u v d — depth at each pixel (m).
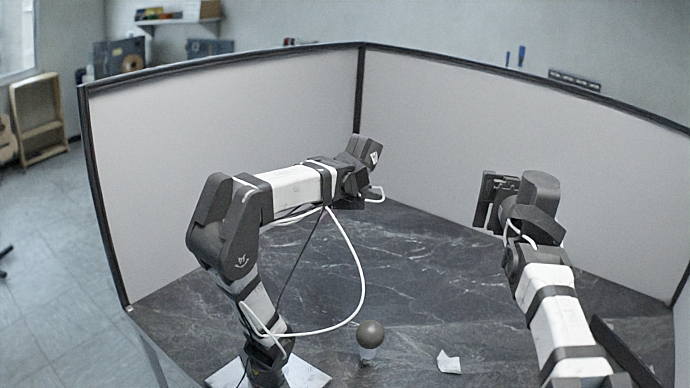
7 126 3.102
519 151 1.213
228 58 0.959
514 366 0.839
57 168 3.465
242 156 1.137
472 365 0.850
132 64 3.190
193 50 3.182
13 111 3.181
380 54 1.393
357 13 2.293
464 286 1.114
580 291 1.086
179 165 0.966
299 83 1.231
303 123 1.309
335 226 1.372
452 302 1.052
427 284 1.119
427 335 0.940
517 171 1.238
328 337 0.923
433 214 1.483
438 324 0.975
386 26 2.226
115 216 0.849
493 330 0.953
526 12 1.760
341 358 0.866
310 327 0.949
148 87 0.822
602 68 1.635
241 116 1.086
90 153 0.736
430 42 2.119
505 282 1.132
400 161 1.496
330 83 1.354
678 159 0.880
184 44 3.249
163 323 0.905
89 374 1.494
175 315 0.936
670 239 0.956
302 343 0.900
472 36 1.975
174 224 1.006
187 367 0.796
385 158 1.531
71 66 3.790
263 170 1.226
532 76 1.088
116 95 0.761
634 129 0.953
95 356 1.600
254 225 0.543
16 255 2.159
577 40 1.661
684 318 0.830
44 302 1.839
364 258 1.219
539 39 1.777
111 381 1.493
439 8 2.014
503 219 0.592
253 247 0.555
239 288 0.581
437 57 1.253
